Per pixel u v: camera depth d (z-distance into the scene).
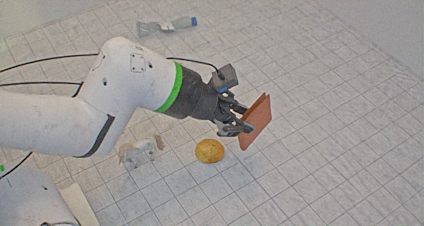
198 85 0.783
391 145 1.130
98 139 0.722
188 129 1.156
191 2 1.562
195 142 1.127
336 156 1.103
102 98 0.704
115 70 0.691
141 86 0.714
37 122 0.633
